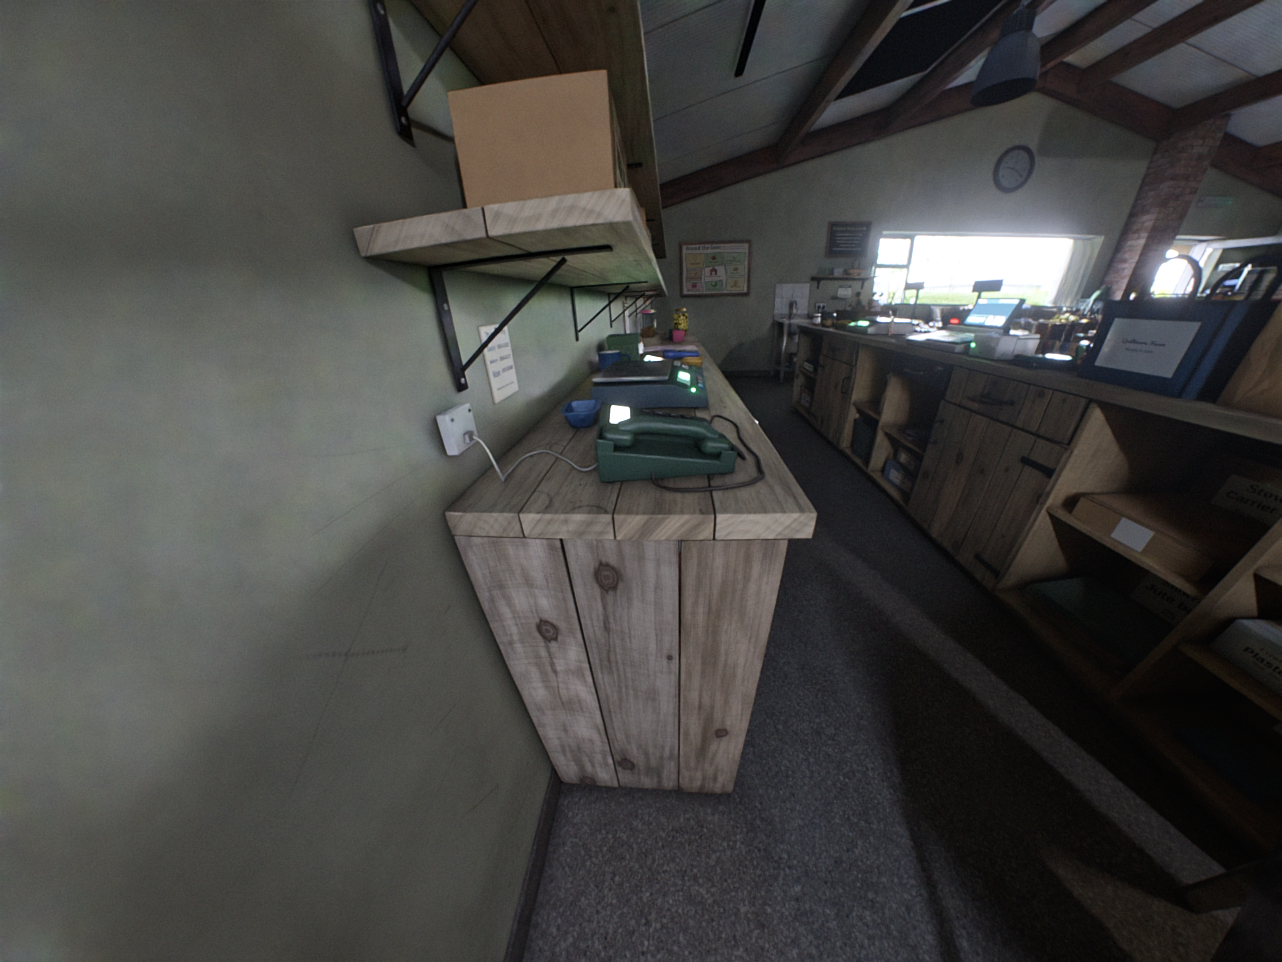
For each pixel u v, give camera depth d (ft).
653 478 1.562
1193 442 2.853
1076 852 2.014
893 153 12.798
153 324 0.557
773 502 1.401
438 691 1.359
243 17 0.649
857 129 12.290
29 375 0.421
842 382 7.608
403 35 1.115
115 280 0.505
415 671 1.239
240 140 0.673
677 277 15.774
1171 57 9.199
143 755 0.520
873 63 8.511
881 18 5.914
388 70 1.039
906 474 5.979
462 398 1.624
